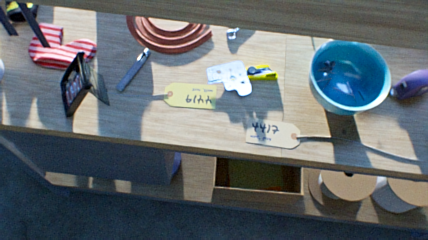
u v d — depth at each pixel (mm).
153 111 953
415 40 487
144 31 1031
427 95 1001
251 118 956
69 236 1700
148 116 947
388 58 1037
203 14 485
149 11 491
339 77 978
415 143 951
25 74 975
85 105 951
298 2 448
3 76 970
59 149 1166
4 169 1795
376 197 1560
